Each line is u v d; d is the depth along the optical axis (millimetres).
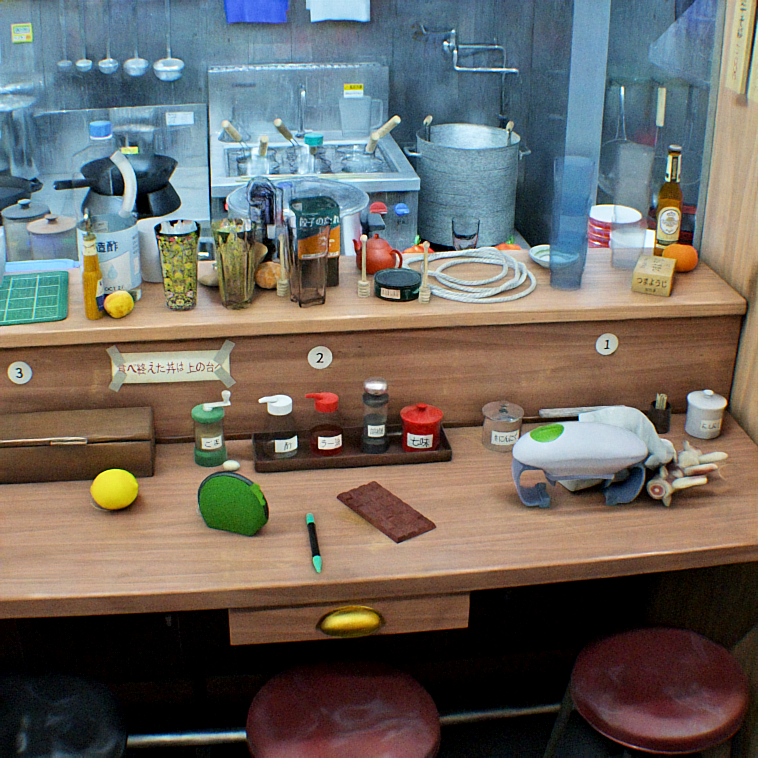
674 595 2398
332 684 1792
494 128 4057
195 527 1717
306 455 1913
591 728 2451
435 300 1952
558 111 3909
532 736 2430
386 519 1736
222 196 3470
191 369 1896
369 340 1925
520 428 1941
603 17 3266
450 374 1976
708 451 1950
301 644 2476
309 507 1776
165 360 1883
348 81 4027
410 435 1905
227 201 2400
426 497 1808
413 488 1832
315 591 1604
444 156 3802
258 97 4005
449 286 2008
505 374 1992
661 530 1723
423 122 4243
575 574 1661
